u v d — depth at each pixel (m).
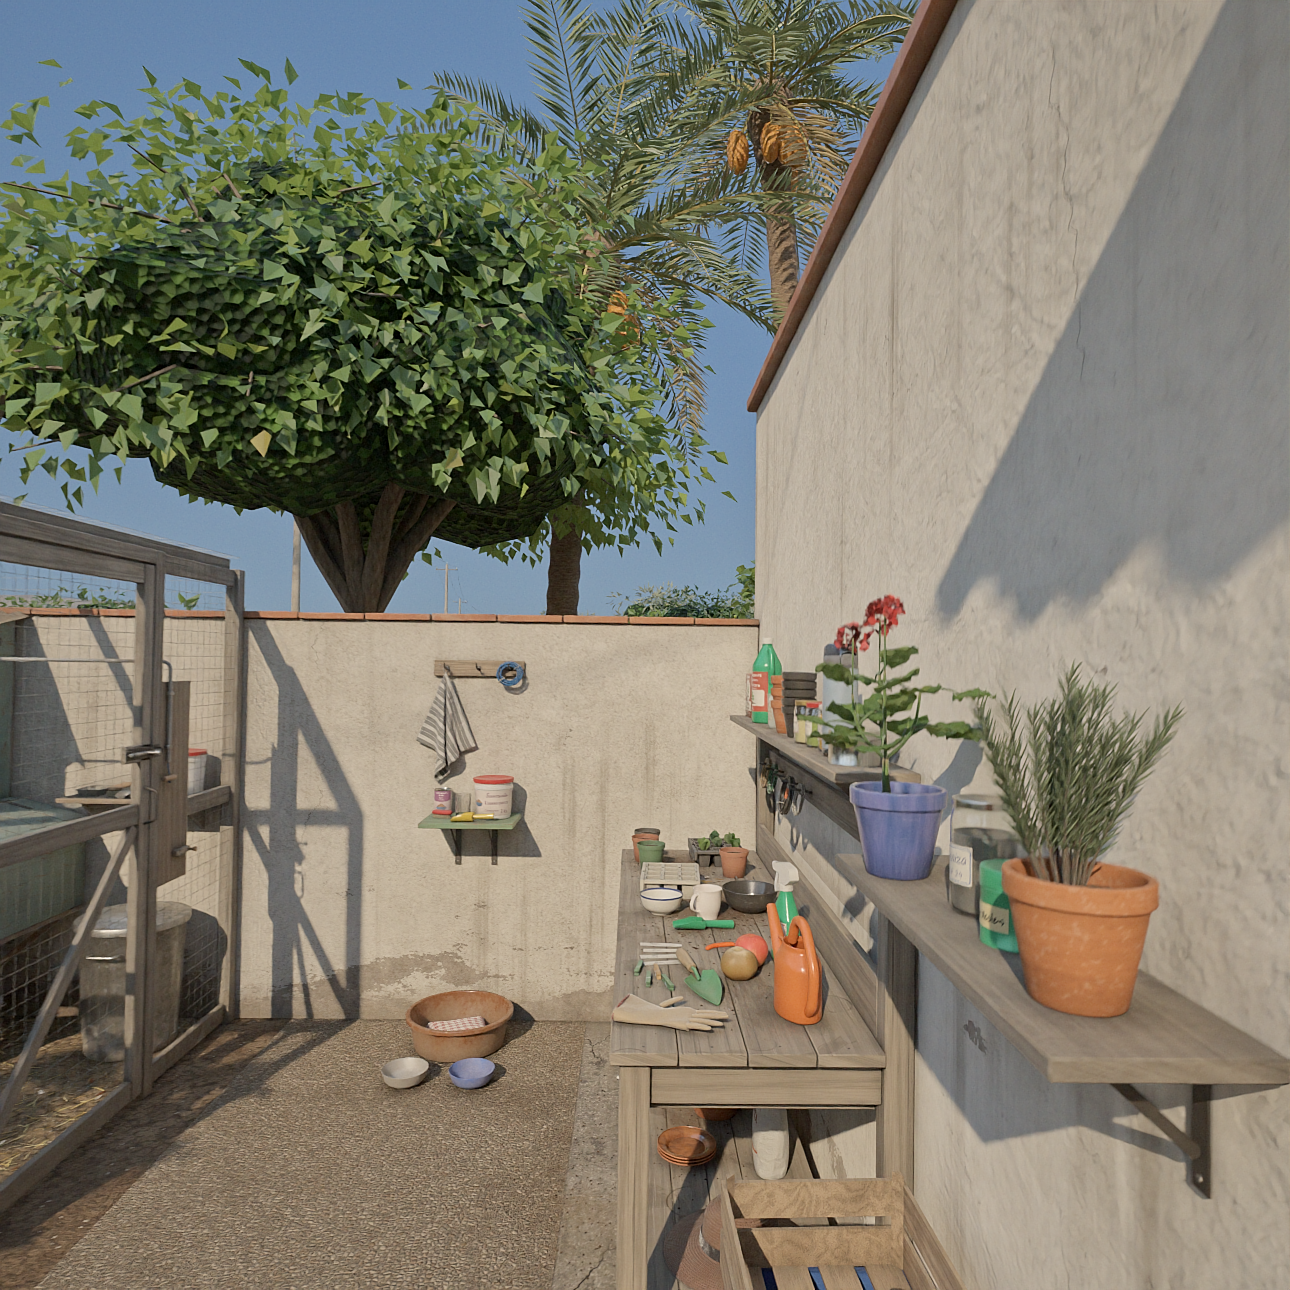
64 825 2.654
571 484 6.237
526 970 3.831
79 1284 2.185
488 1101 3.119
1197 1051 0.742
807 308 2.911
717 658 3.870
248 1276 2.221
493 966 3.827
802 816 2.848
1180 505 0.897
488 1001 3.764
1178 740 0.894
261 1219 2.447
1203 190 0.867
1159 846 0.924
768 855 3.125
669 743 3.860
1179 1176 0.882
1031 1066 1.209
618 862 3.846
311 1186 2.603
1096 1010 0.807
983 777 1.388
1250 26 0.803
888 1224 1.669
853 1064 1.654
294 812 3.829
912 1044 1.676
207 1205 2.506
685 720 3.863
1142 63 0.977
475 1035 3.415
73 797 3.589
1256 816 0.781
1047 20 1.207
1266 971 0.766
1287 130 0.756
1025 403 1.258
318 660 3.846
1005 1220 1.285
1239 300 0.814
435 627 3.856
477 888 3.833
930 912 1.148
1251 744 0.789
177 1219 2.442
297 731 3.838
